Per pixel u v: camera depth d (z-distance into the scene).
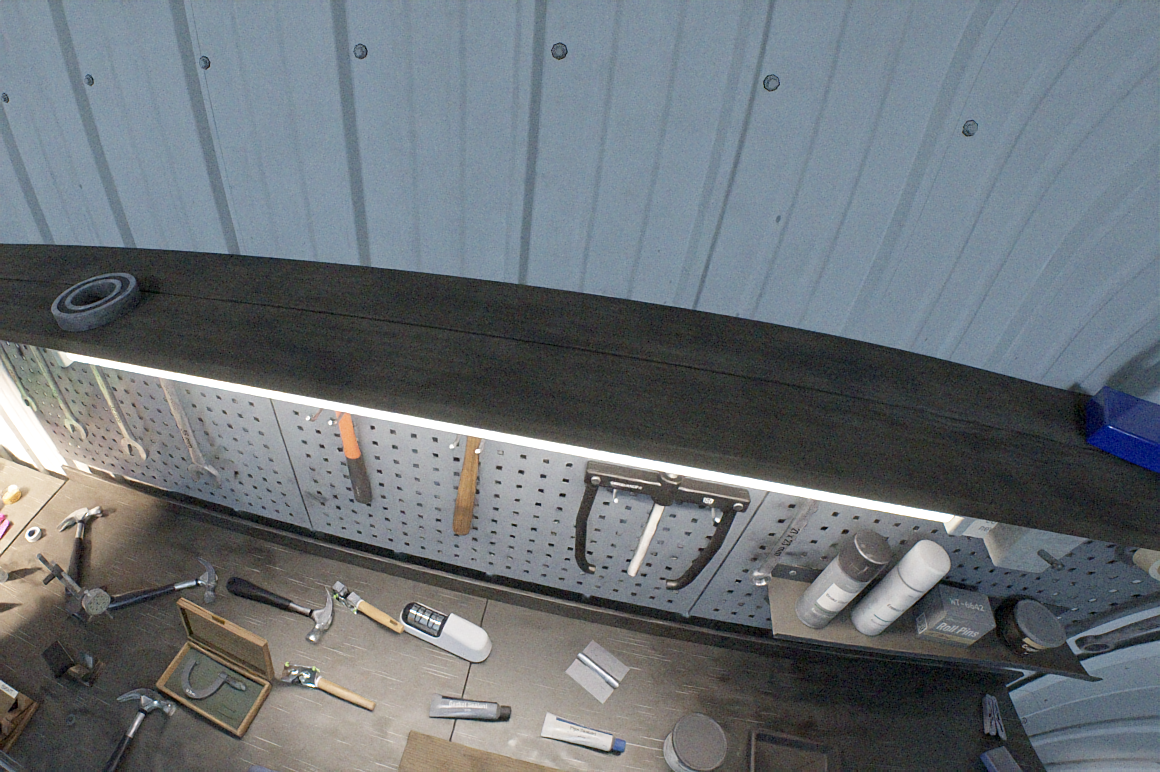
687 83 0.481
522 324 0.595
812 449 0.439
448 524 1.014
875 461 0.426
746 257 0.583
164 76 0.618
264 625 1.125
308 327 0.597
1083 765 0.833
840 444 0.443
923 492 0.396
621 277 0.646
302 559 1.257
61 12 0.569
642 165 0.549
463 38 0.511
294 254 0.764
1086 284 0.445
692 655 1.054
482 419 0.489
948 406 0.482
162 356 0.562
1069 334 0.481
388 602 1.171
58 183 0.785
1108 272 0.430
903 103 0.416
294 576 1.221
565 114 0.539
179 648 1.077
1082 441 0.433
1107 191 0.387
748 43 0.424
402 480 0.960
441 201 0.648
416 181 0.638
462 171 0.613
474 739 0.947
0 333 0.635
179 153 0.694
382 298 0.644
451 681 1.034
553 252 0.653
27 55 0.629
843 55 0.411
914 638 0.737
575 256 0.645
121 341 0.588
